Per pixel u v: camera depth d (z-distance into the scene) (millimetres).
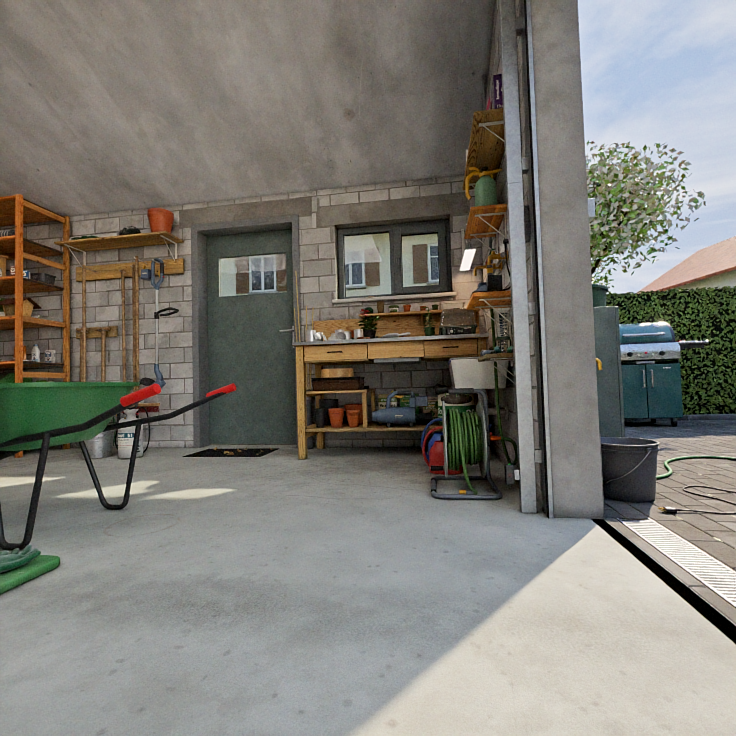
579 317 1602
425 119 3085
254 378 3896
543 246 1632
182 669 790
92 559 1322
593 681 728
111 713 687
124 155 3463
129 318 3951
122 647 863
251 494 2072
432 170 3463
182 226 3893
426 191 3531
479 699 694
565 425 1597
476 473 2401
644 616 921
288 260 3879
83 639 895
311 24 2587
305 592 1071
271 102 3023
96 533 1565
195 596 1067
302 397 3037
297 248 3690
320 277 3658
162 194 3804
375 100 2979
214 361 3967
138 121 3195
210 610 997
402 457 2990
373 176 3539
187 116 3143
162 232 3634
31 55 2813
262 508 1827
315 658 811
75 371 4028
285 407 3837
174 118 3161
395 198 3572
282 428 3835
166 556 1329
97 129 3268
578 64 1633
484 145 2247
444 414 1960
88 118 3191
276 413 3849
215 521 1666
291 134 3235
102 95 3031
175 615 980
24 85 2992
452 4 2467
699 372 5028
